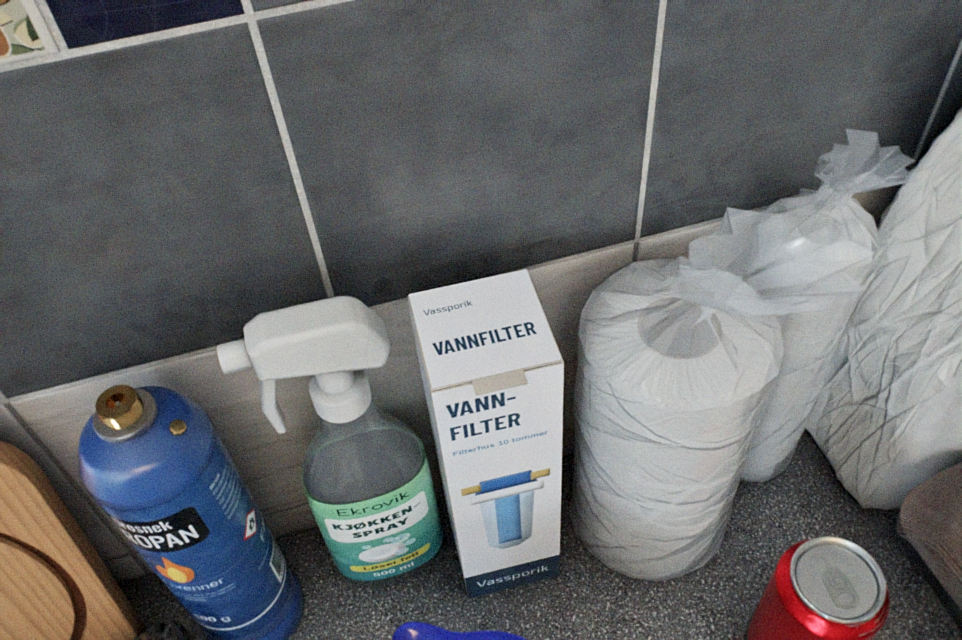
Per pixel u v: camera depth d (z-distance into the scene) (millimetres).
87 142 385
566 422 673
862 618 478
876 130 527
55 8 339
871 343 589
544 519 562
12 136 373
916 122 532
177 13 354
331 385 476
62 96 366
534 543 586
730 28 439
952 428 563
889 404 581
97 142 386
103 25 349
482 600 627
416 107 420
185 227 434
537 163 469
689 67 450
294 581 621
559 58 423
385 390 578
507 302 467
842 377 636
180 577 504
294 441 591
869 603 488
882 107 513
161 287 458
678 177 508
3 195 392
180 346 494
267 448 589
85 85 365
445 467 487
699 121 480
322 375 470
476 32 400
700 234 552
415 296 475
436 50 401
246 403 548
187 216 429
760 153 513
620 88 447
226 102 390
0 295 433
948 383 532
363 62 394
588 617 613
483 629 612
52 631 554
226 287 471
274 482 621
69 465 543
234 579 525
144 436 434
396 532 583
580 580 632
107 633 570
